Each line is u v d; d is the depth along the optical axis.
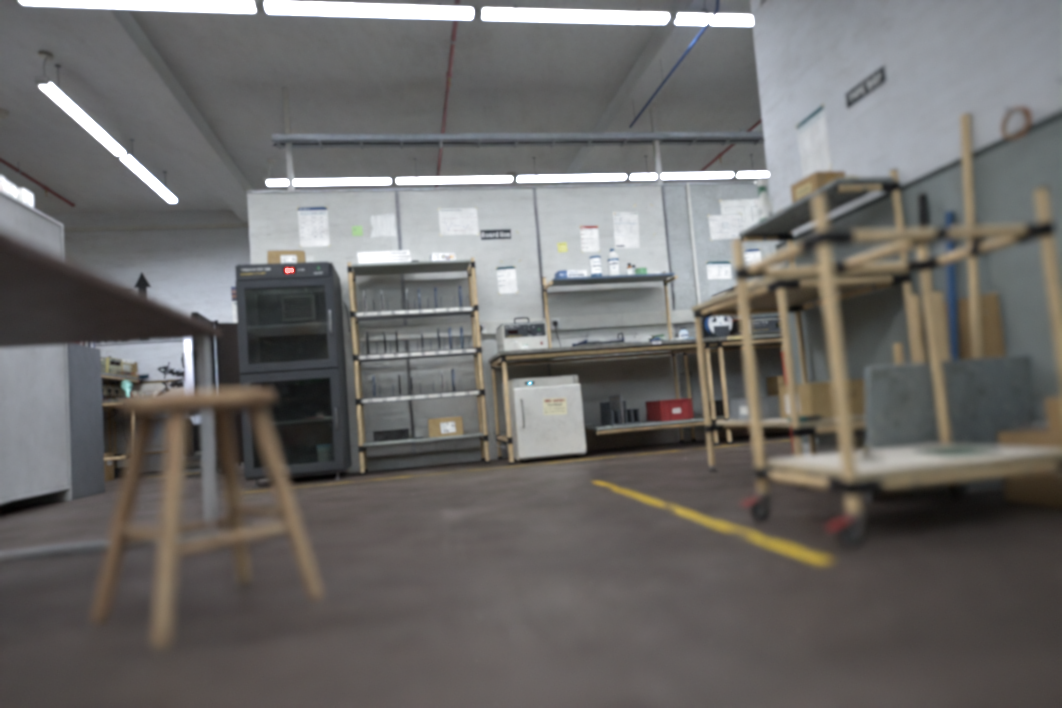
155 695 0.958
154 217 7.526
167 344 7.439
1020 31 2.067
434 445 4.939
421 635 1.119
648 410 4.895
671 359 5.316
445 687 0.899
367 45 4.532
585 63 5.000
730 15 4.146
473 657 1.000
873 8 2.670
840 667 0.865
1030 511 1.719
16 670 1.119
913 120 2.502
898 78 2.563
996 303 2.177
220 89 4.965
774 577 1.296
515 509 2.426
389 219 5.018
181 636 1.226
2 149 5.694
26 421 3.962
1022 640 0.910
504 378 4.387
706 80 5.430
